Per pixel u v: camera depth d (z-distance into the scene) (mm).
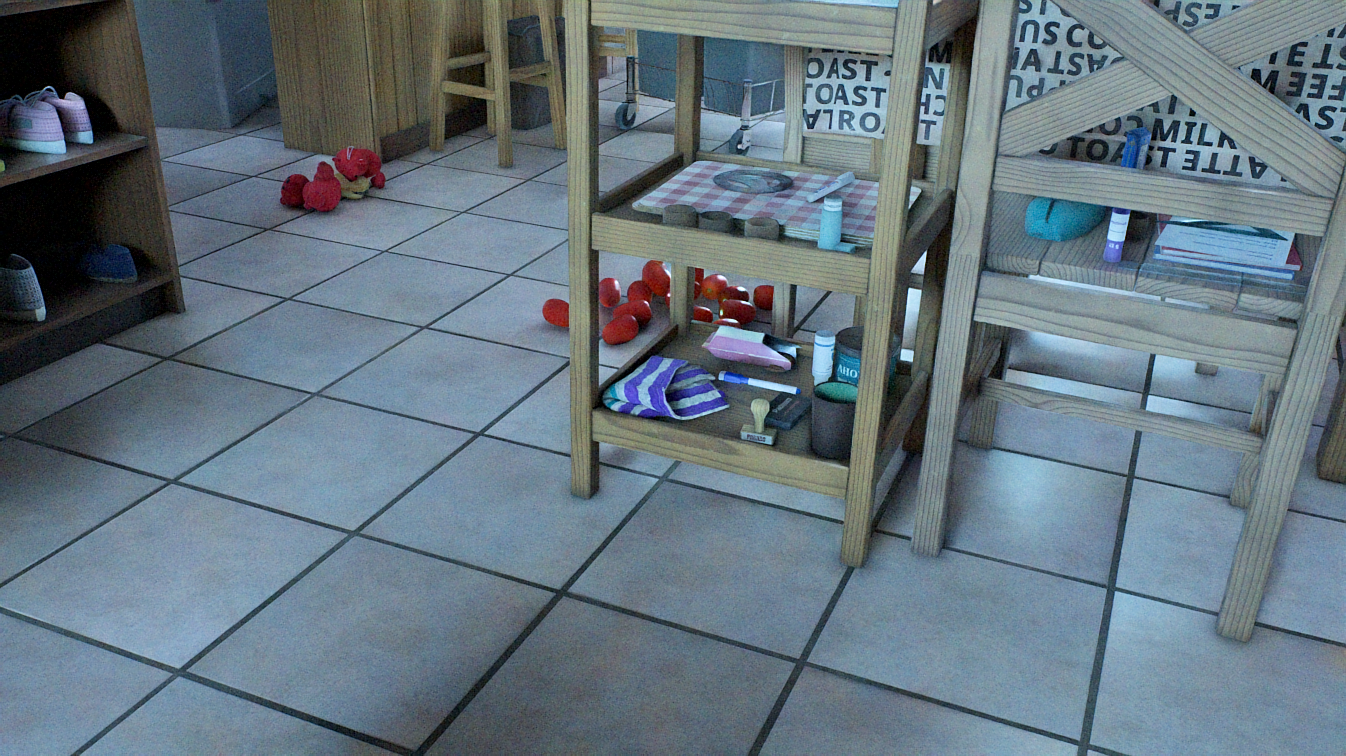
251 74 3957
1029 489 1885
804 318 2500
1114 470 1948
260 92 4029
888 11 1368
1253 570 1508
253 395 2109
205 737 1345
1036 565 1695
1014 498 1859
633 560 1678
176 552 1669
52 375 2160
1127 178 1389
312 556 1668
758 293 2496
